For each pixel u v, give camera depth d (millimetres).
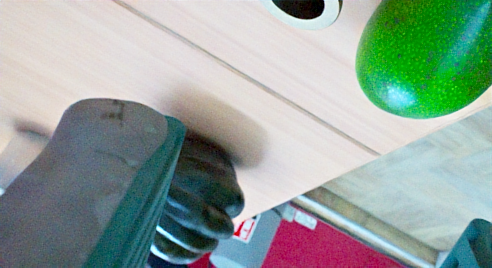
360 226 2618
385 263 2739
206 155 468
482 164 1849
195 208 441
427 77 198
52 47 455
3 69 555
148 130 57
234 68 366
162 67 405
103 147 52
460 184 2036
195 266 2378
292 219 2615
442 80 197
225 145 492
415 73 199
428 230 2557
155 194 54
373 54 211
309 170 465
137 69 426
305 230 2625
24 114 672
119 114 58
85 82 495
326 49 304
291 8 230
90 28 397
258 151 473
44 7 397
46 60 486
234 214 492
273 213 2115
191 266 2371
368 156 397
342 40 291
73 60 462
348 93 334
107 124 56
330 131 387
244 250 2023
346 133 381
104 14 370
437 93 202
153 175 53
